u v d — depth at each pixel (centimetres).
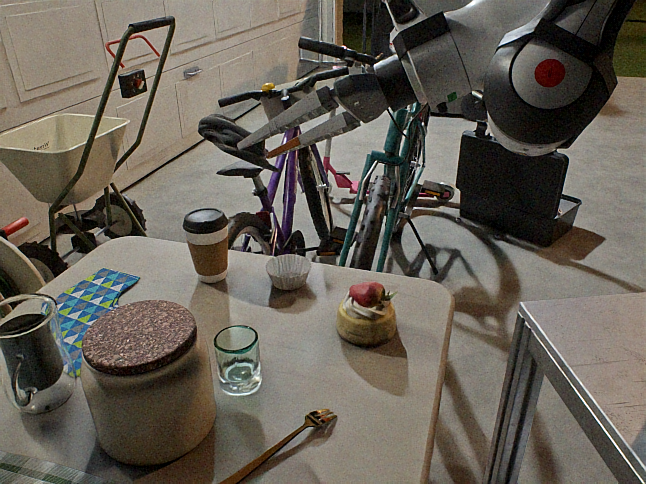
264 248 177.0
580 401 63.3
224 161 339.3
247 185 305.0
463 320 194.0
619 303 76.4
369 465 53.4
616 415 58.3
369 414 59.2
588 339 69.5
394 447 55.3
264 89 202.0
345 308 69.4
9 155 184.5
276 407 60.2
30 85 226.8
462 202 263.3
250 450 55.1
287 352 68.4
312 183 213.3
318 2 565.6
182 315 54.7
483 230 254.8
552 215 227.8
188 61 341.9
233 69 401.6
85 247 217.2
